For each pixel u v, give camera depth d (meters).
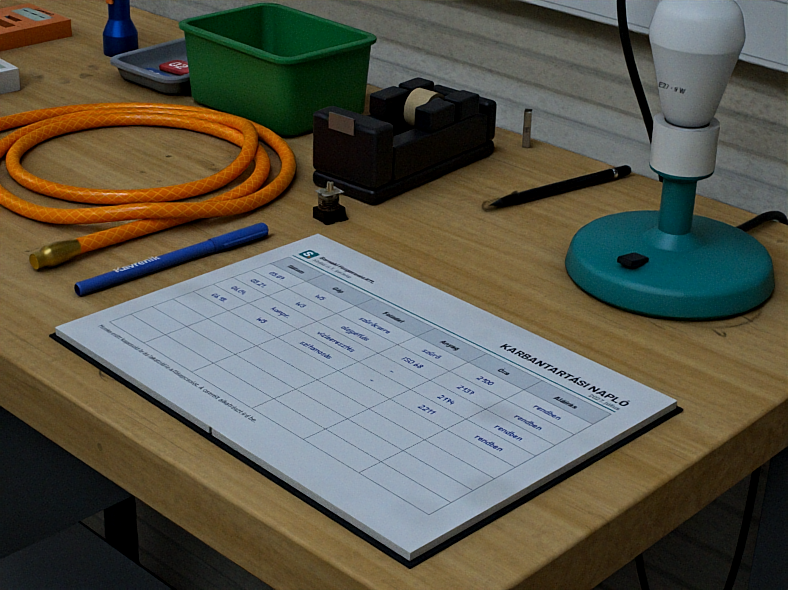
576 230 1.037
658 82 0.912
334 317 0.892
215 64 1.214
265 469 0.750
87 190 1.051
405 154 1.075
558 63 1.266
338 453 0.756
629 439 0.785
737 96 1.150
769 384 0.846
